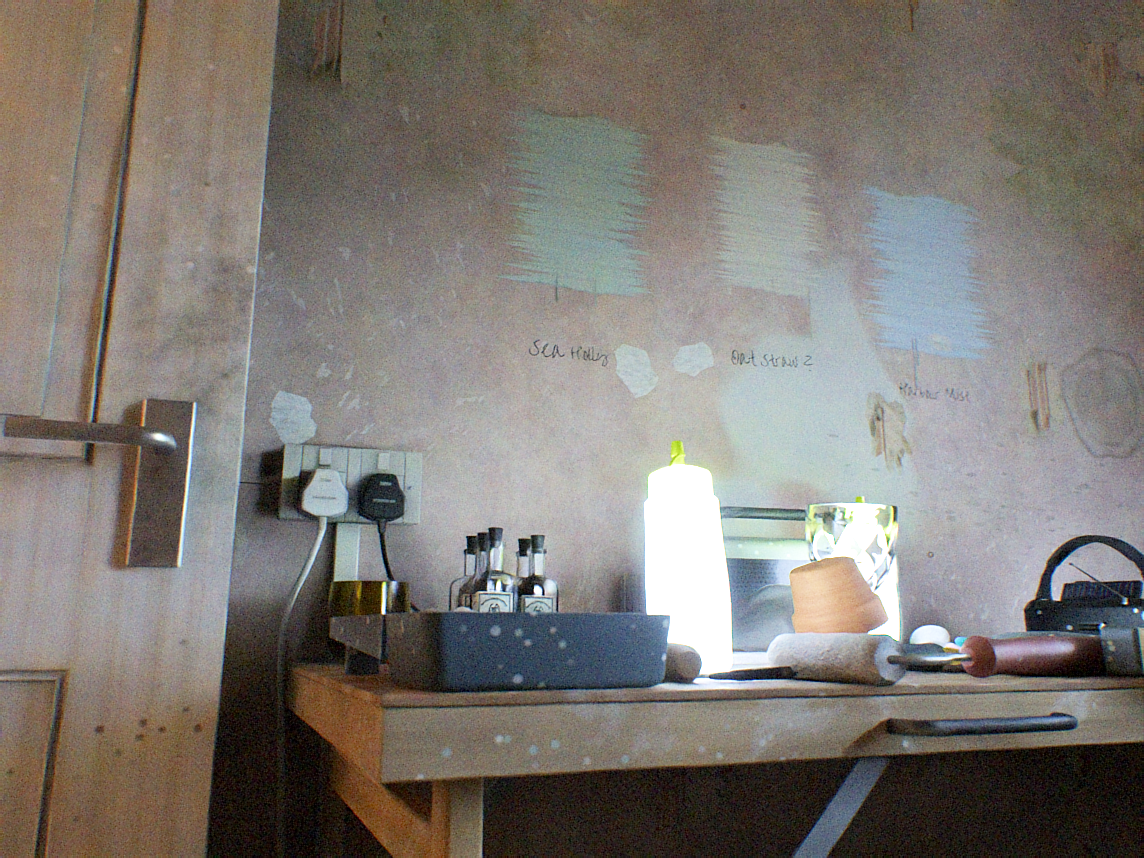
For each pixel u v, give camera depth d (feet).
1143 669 2.282
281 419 3.426
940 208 4.833
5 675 2.484
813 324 4.390
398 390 3.609
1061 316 4.994
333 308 3.583
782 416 4.222
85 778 2.481
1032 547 4.595
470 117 3.962
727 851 3.709
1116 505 4.857
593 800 3.558
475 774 1.573
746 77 4.548
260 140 2.994
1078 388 4.930
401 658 1.773
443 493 3.590
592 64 4.240
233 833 3.102
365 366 3.582
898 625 3.614
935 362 4.612
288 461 3.306
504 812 3.430
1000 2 5.331
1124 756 4.535
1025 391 4.785
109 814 2.482
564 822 3.501
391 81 3.864
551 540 3.709
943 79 5.037
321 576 3.368
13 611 2.505
